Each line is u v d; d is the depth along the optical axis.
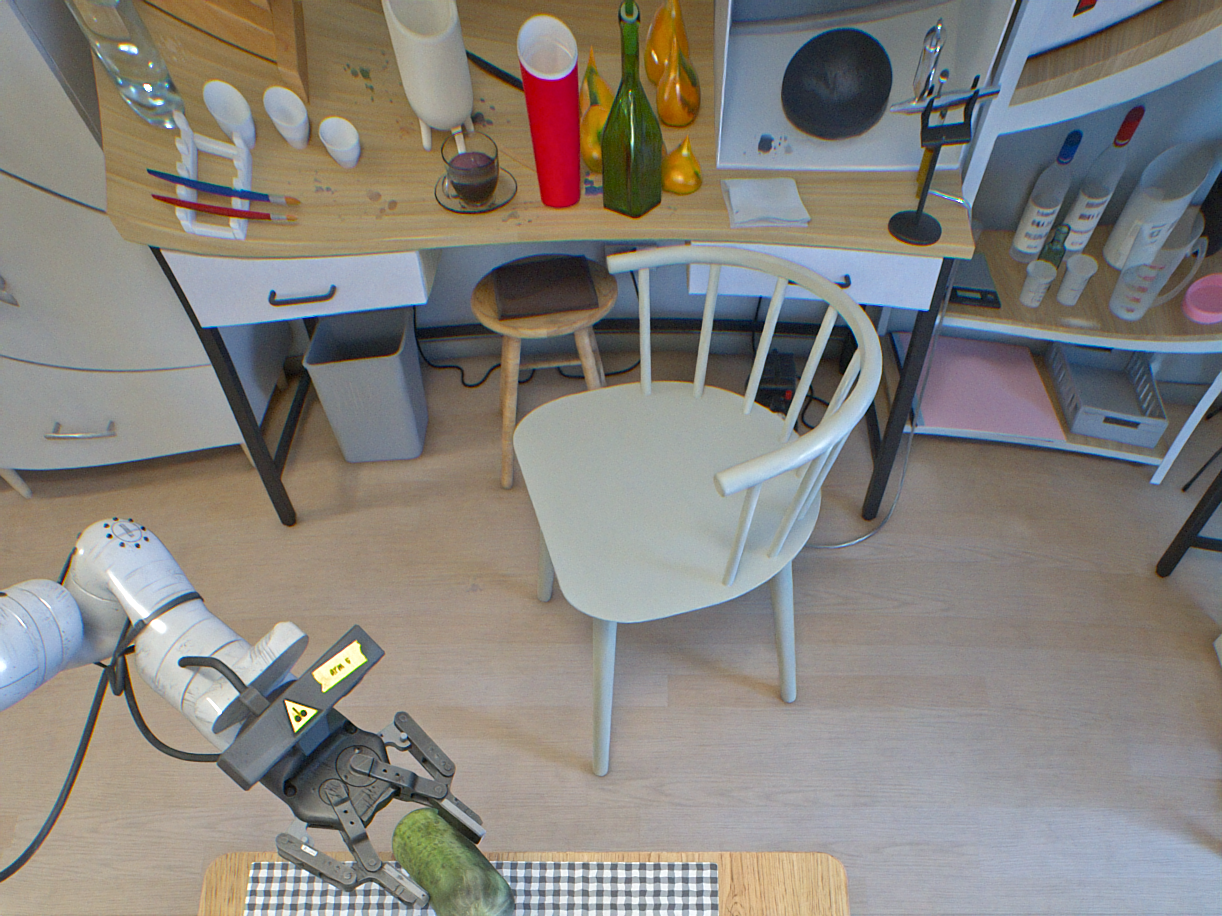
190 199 1.269
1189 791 1.790
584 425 1.451
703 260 1.240
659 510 1.393
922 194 1.239
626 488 1.406
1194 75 1.653
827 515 1.997
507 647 1.871
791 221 1.284
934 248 1.292
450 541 1.959
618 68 1.415
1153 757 1.814
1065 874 1.725
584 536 1.374
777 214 1.282
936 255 1.304
